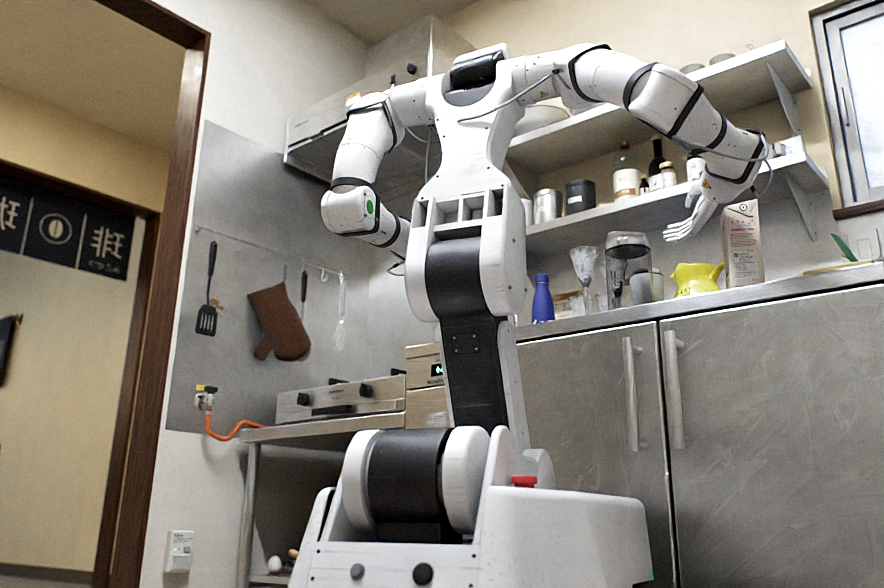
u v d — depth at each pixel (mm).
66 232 4203
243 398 2624
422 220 1527
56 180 4026
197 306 2556
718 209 2242
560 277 2600
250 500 2471
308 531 1133
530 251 2605
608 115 2362
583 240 2499
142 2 2636
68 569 4223
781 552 1389
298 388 2817
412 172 3102
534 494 1100
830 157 2120
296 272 2922
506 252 1378
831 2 2237
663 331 1649
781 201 2175
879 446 1333
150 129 4346
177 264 2522
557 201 2482
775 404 1462
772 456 1441
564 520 1120
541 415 1793
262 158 2905
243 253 2746
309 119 2902
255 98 2940
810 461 1397
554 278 2615
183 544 2318
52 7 3325
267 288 2737
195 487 2421
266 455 2652
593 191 2421
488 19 3168
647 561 1348
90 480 4323
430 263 1409
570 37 2852
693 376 1580
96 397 4531
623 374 1684
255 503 2483
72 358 4874
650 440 1605
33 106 4018
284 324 2703
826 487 1369
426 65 2537
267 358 2736
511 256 1405
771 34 2330
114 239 4413
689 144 1305
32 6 3320
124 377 4213
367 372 3090
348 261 3152
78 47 3603
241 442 2585
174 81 3869
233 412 2582
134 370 4161
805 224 2053
